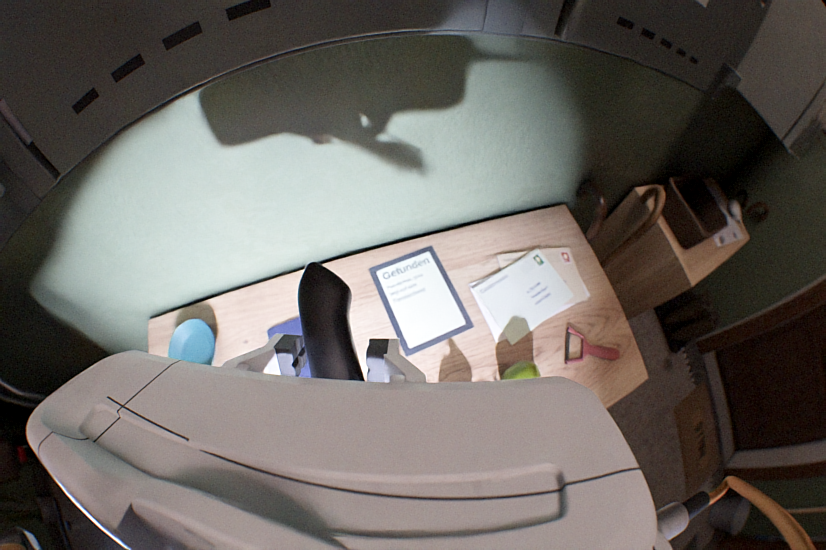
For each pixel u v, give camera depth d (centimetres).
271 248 42.0
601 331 44.7
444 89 26.1
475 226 52.7
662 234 53.0
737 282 85.9
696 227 43.9
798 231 40.4
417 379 10.2
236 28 7.0
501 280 47.7
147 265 32.7
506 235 52.1
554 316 45.9
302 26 8.1
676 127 38.1
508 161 40.2
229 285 46.7
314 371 12.2
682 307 108.6
